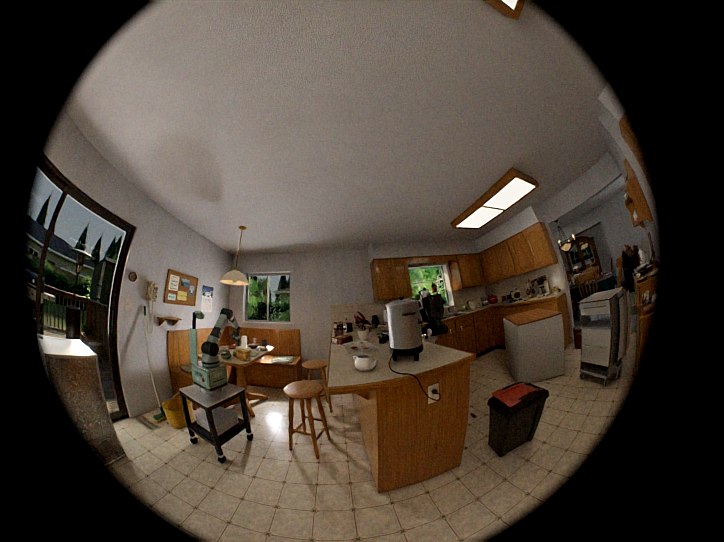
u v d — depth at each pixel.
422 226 2.390
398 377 0.657
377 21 0.286
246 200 1.523
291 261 3.073
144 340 0.866
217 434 0.600
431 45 0.358
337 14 0.258
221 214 1.672
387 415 0.584
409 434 0.537
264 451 0.705
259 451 0.692
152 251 1.151
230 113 0.669
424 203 1.800
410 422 0.565
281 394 1.780
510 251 2.167
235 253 2.937
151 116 0.417
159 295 1.208
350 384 0.646
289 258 3.091
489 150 0.950
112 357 0.429
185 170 0.953
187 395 0.660
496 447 0.365
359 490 0.398
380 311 2.837
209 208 1.518
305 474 0.534
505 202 1.513
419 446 0.501
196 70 0.338
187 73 0.325
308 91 0.654
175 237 1.520
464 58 0.367
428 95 0.651
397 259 2.855
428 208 1.904
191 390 0.732
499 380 1.187
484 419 0.730
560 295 1.123
